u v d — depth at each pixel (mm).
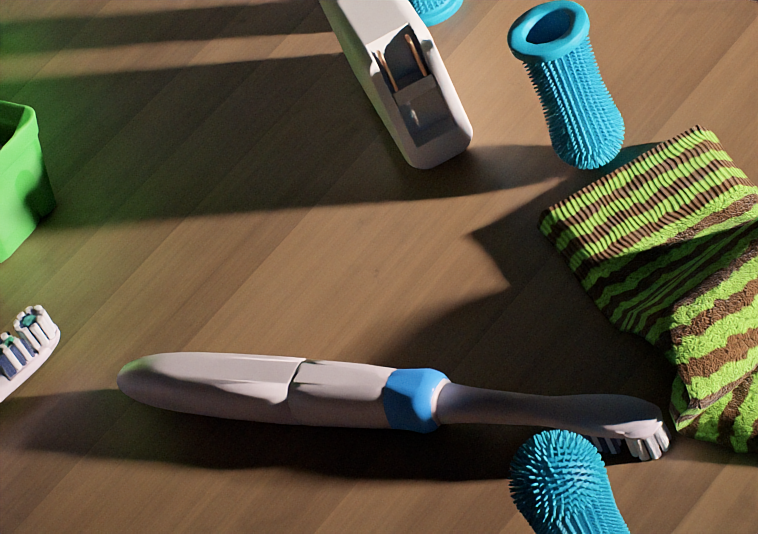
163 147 814
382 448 630
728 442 570
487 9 794
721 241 622
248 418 655
